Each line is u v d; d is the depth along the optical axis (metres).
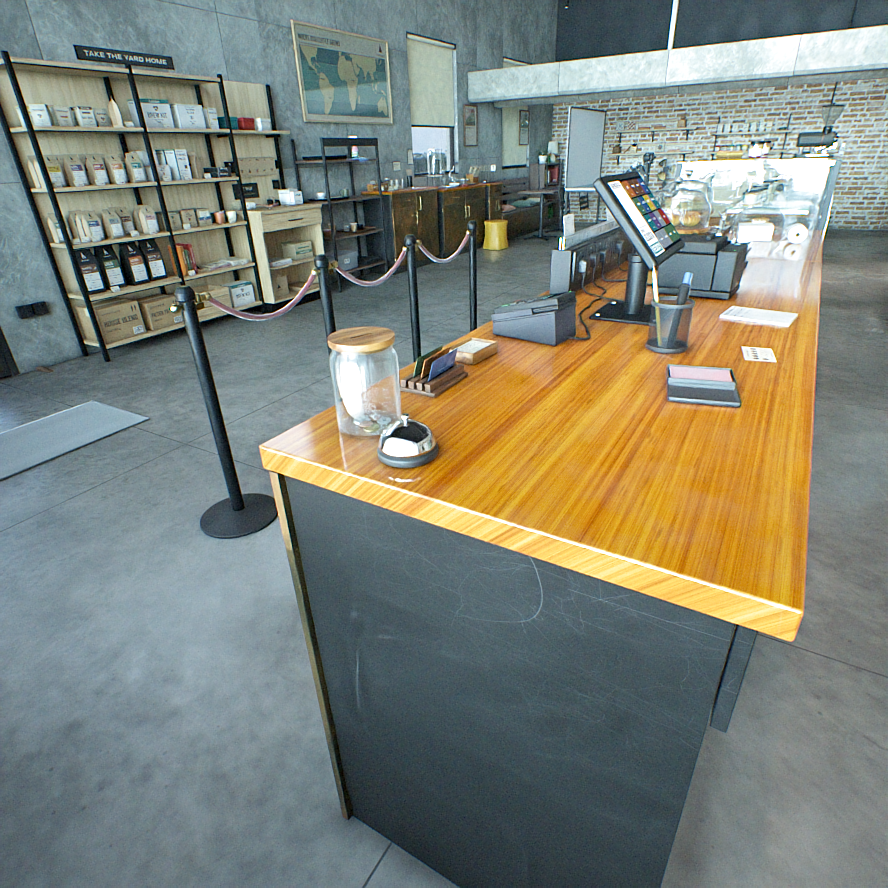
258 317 2.191
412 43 6.966
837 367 3.652
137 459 2.822
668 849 0.744
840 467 2.538
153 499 2.481
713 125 9.566
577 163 8.458
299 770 1.361
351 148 6.397
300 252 5.590
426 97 7.424
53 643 1.749
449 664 0.822
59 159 3.846
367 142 6.002
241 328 4.966
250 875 1.164
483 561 0.694
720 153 3.255
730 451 0.761
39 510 2.431
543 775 0.818
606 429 0.832
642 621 0.607
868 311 4.811
